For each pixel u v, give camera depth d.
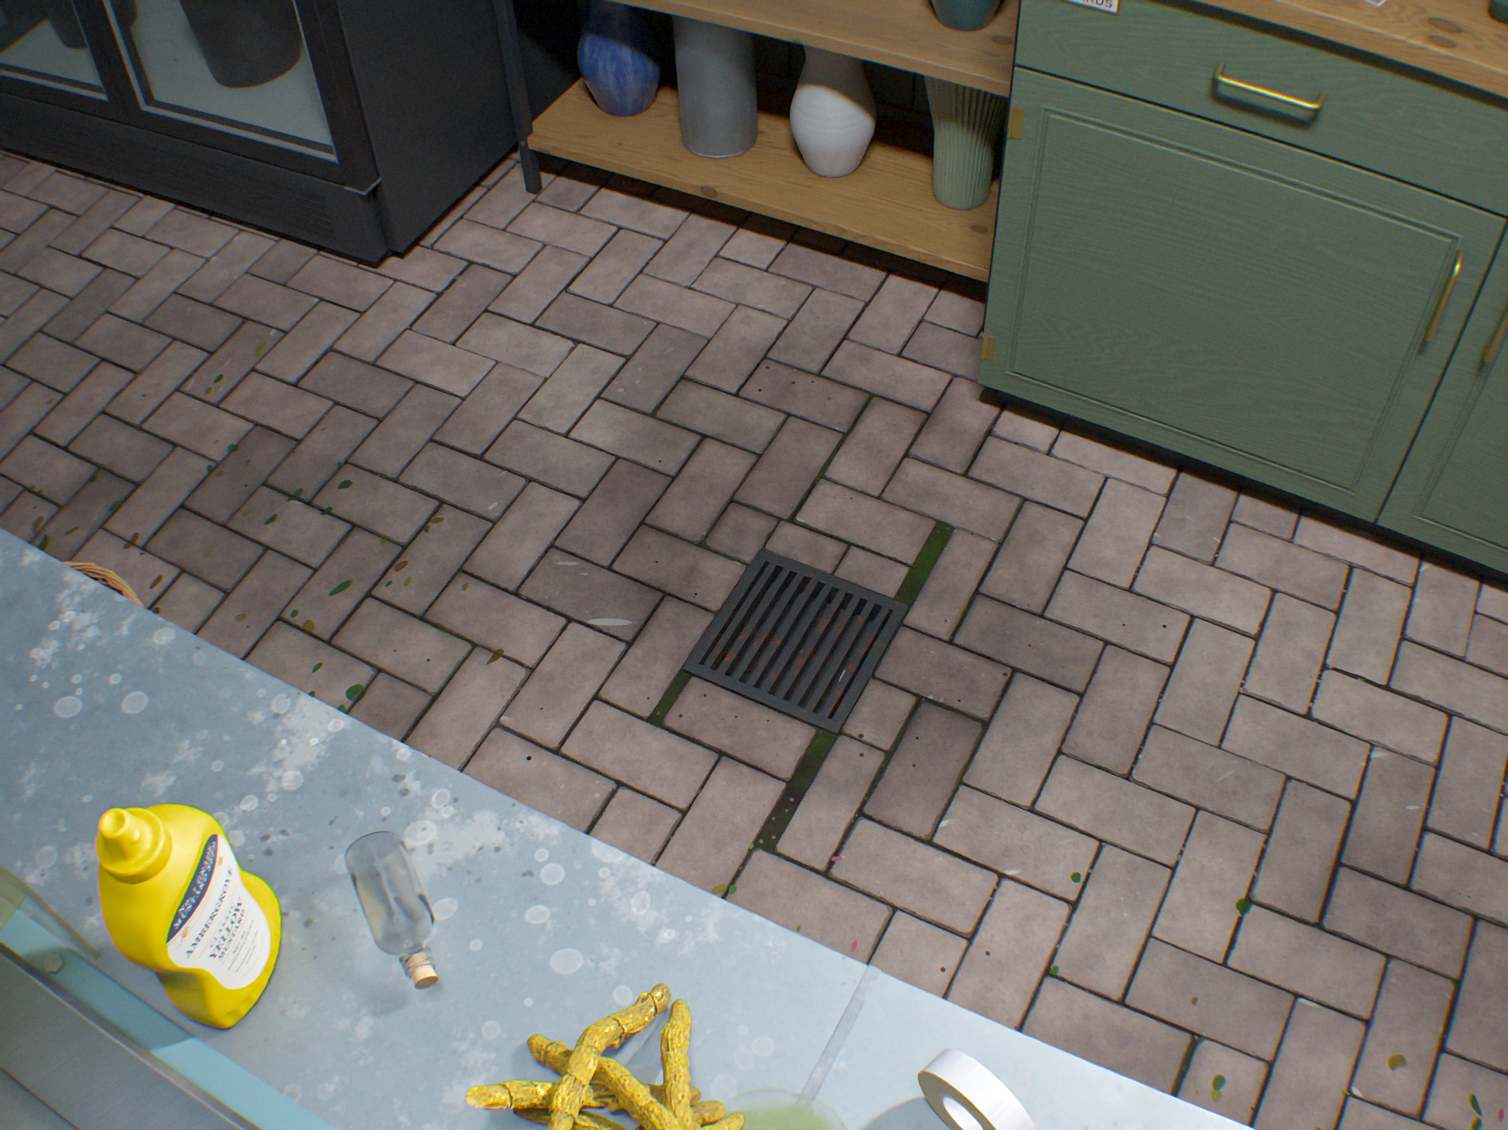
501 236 2.659
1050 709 1.961
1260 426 2.001
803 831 1.856
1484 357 1.680
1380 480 1.962
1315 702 1.950
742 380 2.388
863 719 1.961
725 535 2.177
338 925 0.832
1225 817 1.844
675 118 2.649
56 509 2.261
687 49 2.386
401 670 2.036
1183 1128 0.737
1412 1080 1.590
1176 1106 0.745
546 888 0.846
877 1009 0.792
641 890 0.844
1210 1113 0.741
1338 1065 1.613
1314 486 2.037
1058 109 1.776
